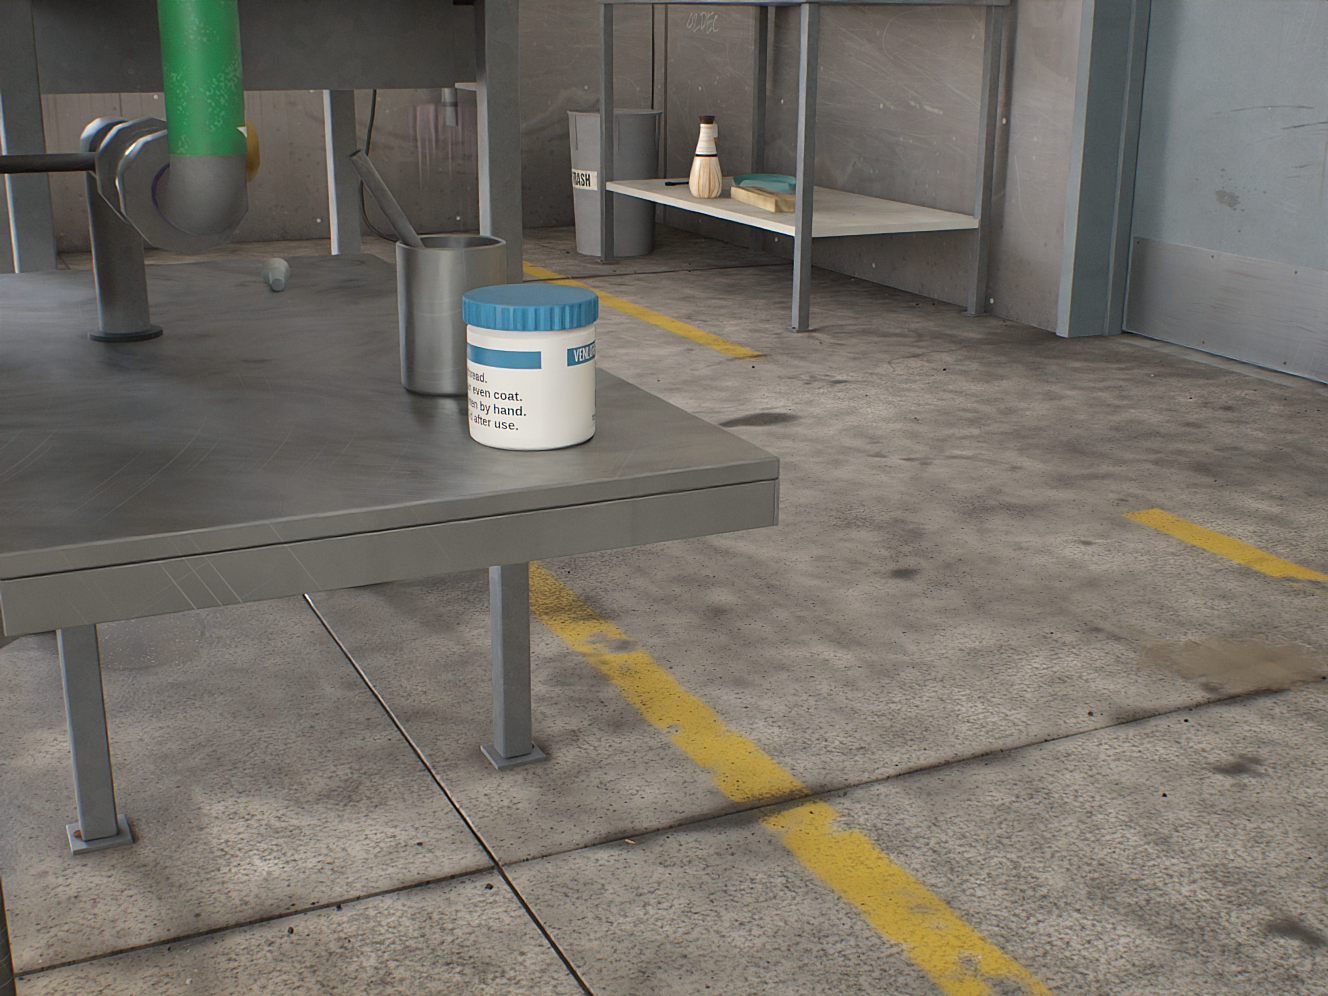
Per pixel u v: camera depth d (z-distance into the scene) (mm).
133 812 1692
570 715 1939
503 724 1797
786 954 1448
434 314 901
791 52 5419
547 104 6262
